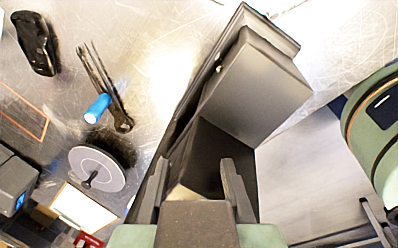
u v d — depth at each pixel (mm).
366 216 1640
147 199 133
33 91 436
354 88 665
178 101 369
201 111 230
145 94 375
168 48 317
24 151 591
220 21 279
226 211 78
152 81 357
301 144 1374
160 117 398
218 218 75
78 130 476
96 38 332
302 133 1324
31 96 446
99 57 352
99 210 689
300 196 1666
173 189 163
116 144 473
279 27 259
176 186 160
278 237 89
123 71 357
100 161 457
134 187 560
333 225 1796
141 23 303
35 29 328
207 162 189
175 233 69
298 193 1650
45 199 760
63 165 582
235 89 207
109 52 342
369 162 456
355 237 1833
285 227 1961
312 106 318
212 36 293
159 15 291
